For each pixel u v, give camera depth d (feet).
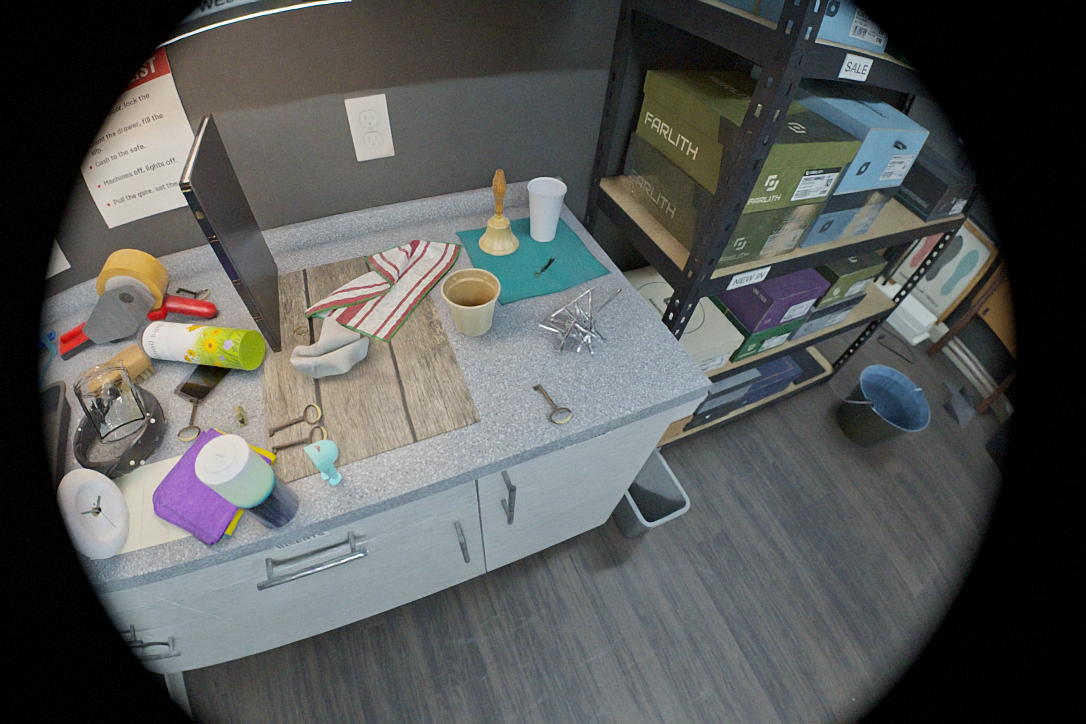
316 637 3.805
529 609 4.114
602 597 4.216
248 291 1.886
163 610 1.994
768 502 4.927
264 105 2.078
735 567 4.443
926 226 3.384
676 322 2.848
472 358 2.249
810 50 1.550
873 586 4.300
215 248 1.643
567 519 3.600
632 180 3.110
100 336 2.075
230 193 1.923
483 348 2.296
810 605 4.190
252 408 1.982
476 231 2.932
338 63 2.077
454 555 3.111
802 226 2.673
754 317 3.593
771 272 2.860
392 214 2.831
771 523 4.765
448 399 2.073
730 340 3.611
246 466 1.338
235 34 1.757
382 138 2.470
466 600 4.132
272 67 1.956
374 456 1.874
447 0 2.040
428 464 1.866
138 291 1.958
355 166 2.550
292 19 1.825
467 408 2.047
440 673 3.710
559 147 3.006
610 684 3.722
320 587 2.566
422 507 2.177
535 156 2.990
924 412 4.993
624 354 2.326
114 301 1.949
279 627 2.967
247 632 2.799
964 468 5.278
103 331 2.058
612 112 2.800
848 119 2.271
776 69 1.632
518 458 1.965
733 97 2.392
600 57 2.592
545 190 2.807
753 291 3.508
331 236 2.771
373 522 2.087
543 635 3.971
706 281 2.604
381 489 1.783
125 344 2.173
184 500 1.620
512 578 4.290
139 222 2.207
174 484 1.657
